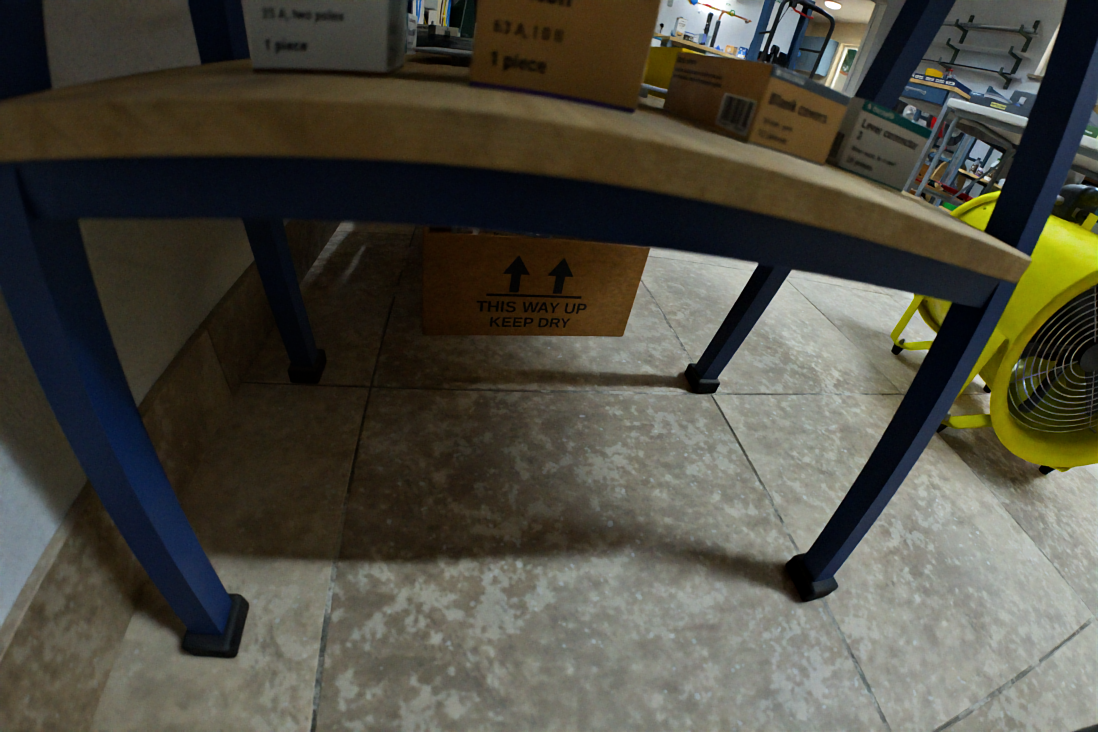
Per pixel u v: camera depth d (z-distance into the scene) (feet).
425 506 1.246
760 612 1.141
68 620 0.591
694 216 0.524
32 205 0.342
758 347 2.371
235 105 0.321
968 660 1.045
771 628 1.103
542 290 1.893
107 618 0.698
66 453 0.668
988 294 0.722
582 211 0.499
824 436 1.848
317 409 1.445
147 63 0.786
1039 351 1.638
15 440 0.545
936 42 10.940
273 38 0.453
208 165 0.378
